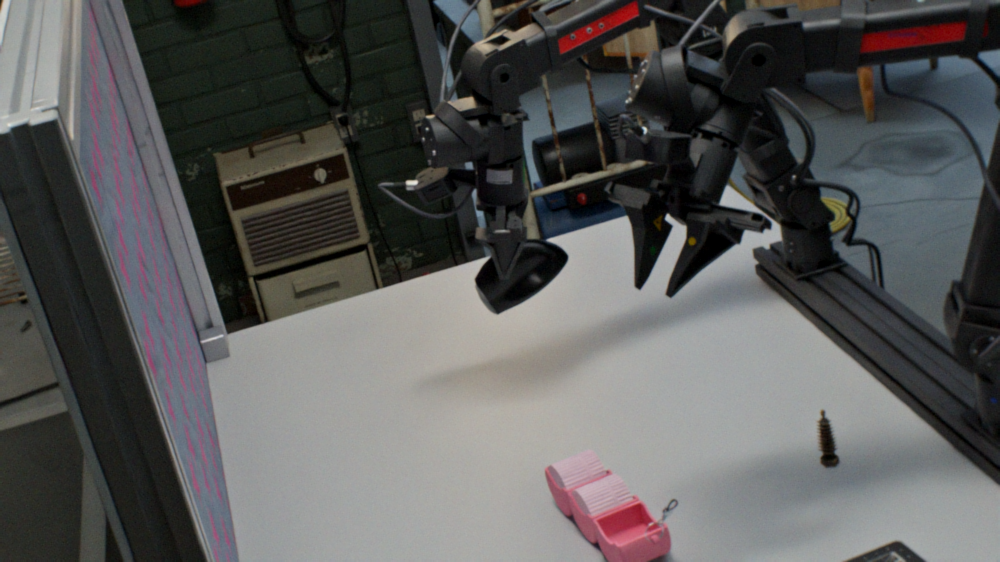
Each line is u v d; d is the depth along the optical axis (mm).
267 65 4092
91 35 1845
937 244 3778
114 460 852
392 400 1950
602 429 1767
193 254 2162
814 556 1471
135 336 855
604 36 1724
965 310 1448
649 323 1978
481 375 1955
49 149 781
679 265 1394
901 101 4684
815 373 1773
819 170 4354
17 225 793
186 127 4118
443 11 3818
